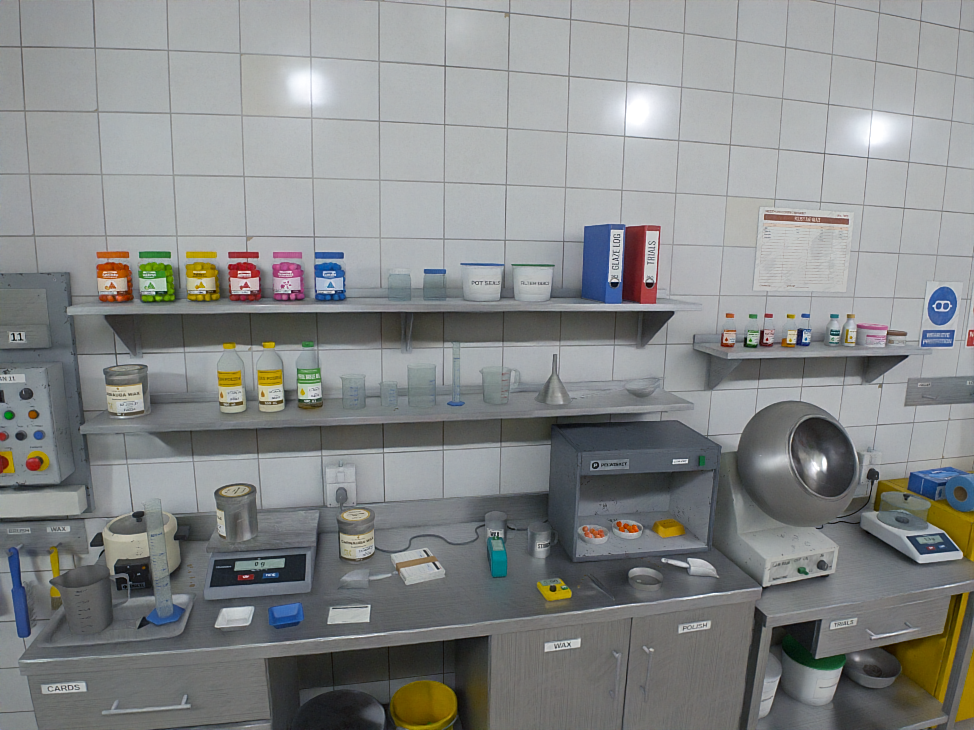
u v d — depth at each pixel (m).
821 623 1.802
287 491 1.978
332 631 1.486
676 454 1.823
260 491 1.961
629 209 2.045
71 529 1.849
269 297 1.842
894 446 2.486
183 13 1.657
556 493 2.006
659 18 1.944
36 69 1.602
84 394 1.790
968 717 2.262
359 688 2.168
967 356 2.486
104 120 1.666
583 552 1.865
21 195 1.654
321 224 1.847
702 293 2.160
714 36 1.994
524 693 1.617
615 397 2.020
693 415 2.246
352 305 1.667
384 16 1.772
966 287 2.417
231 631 1.470
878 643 1.874
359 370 1.955
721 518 2.057
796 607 1.782
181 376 1.842
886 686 2.201
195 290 1.652
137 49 1.650
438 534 2.025
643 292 1.847
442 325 1.985
